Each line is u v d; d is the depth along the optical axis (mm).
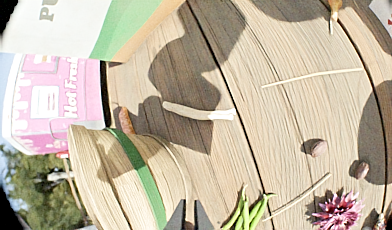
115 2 195
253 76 200
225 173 228
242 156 212
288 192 169
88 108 1987
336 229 96
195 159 261
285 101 176
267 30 182
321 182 139
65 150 2450
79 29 200
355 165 112
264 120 193
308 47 151
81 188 236
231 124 221
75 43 225
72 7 143
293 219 158
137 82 362
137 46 357
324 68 141
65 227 4586
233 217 209
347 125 125
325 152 143
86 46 256
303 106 162
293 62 166
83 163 115
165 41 299
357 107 115
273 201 181
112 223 100
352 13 97
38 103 1192
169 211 191
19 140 863
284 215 168
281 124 180
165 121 301
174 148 281
